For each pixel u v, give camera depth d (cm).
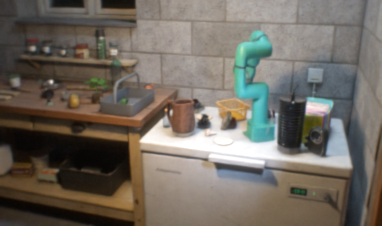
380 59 159.1
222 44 241.9
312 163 163.9
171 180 188.4
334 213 168.4
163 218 197.5
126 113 208.3
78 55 263.2
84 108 222.9
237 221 184.7
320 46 224.9
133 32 257.4
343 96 230.1
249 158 171.6
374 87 166.5
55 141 307.8
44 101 235.9
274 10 226.1
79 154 274.9
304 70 232.0
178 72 256.9
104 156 273.4
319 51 226.0
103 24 258.6
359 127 196.1
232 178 177.9
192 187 186.1
